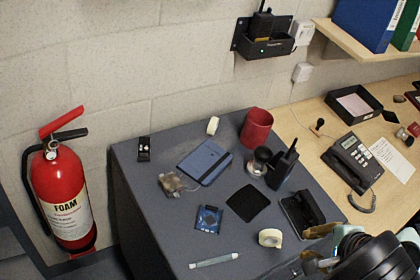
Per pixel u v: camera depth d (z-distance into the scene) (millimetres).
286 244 777
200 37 830
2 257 1217
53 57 637
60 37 613
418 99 1578
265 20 834
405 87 1680
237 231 778
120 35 699
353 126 1285
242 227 789
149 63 804
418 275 194
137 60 777
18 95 643
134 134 959
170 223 759
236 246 750
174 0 706
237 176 897
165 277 759
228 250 739
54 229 829
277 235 729
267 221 814
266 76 1098
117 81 789
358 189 1015
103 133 887
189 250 720
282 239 785
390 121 1376
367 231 931
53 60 642
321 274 1127
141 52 766
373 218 971
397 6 786
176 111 988
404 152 1246
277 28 944
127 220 977
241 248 748
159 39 766
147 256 873
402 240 242
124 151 879
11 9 485
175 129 974
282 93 1224
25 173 677
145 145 890
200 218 778
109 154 960
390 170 1145
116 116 870
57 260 1221
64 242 877
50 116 742
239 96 1099
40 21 556
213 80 976
